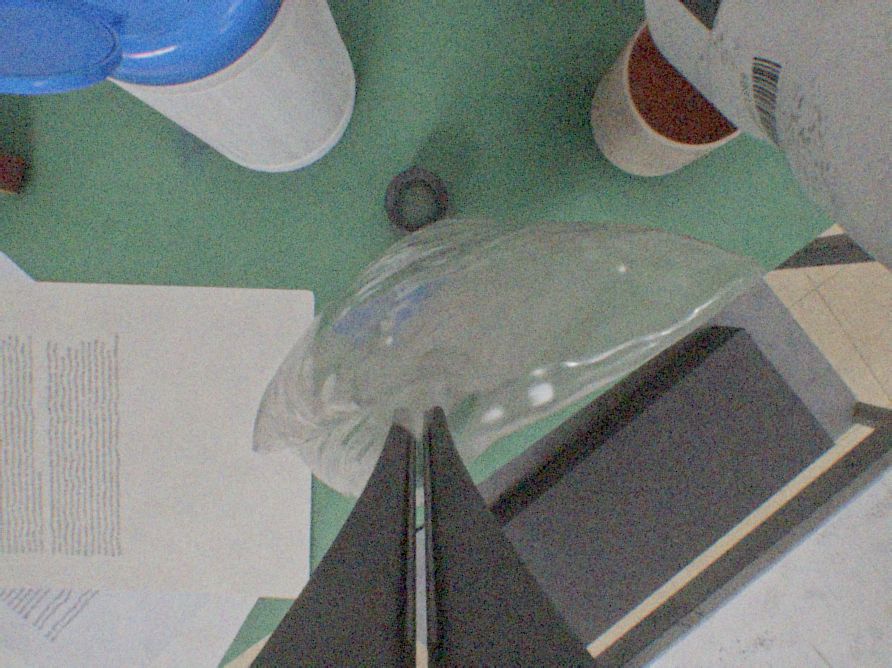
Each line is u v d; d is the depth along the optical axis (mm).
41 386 392
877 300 1186
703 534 956
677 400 939
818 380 1043
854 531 385
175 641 408
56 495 397
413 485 98
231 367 394
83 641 406
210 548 401
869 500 383
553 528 951
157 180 385
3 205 384
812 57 132
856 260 736
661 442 944
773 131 161
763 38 150
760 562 394
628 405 1004
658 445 944
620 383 1038
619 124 331
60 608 404
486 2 380
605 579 959
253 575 402
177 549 401
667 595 1225
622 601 962
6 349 390
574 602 961
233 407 396
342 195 388
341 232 389
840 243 748
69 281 389
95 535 400
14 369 391
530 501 957
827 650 390
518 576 77
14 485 396
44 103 380
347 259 391
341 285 392
